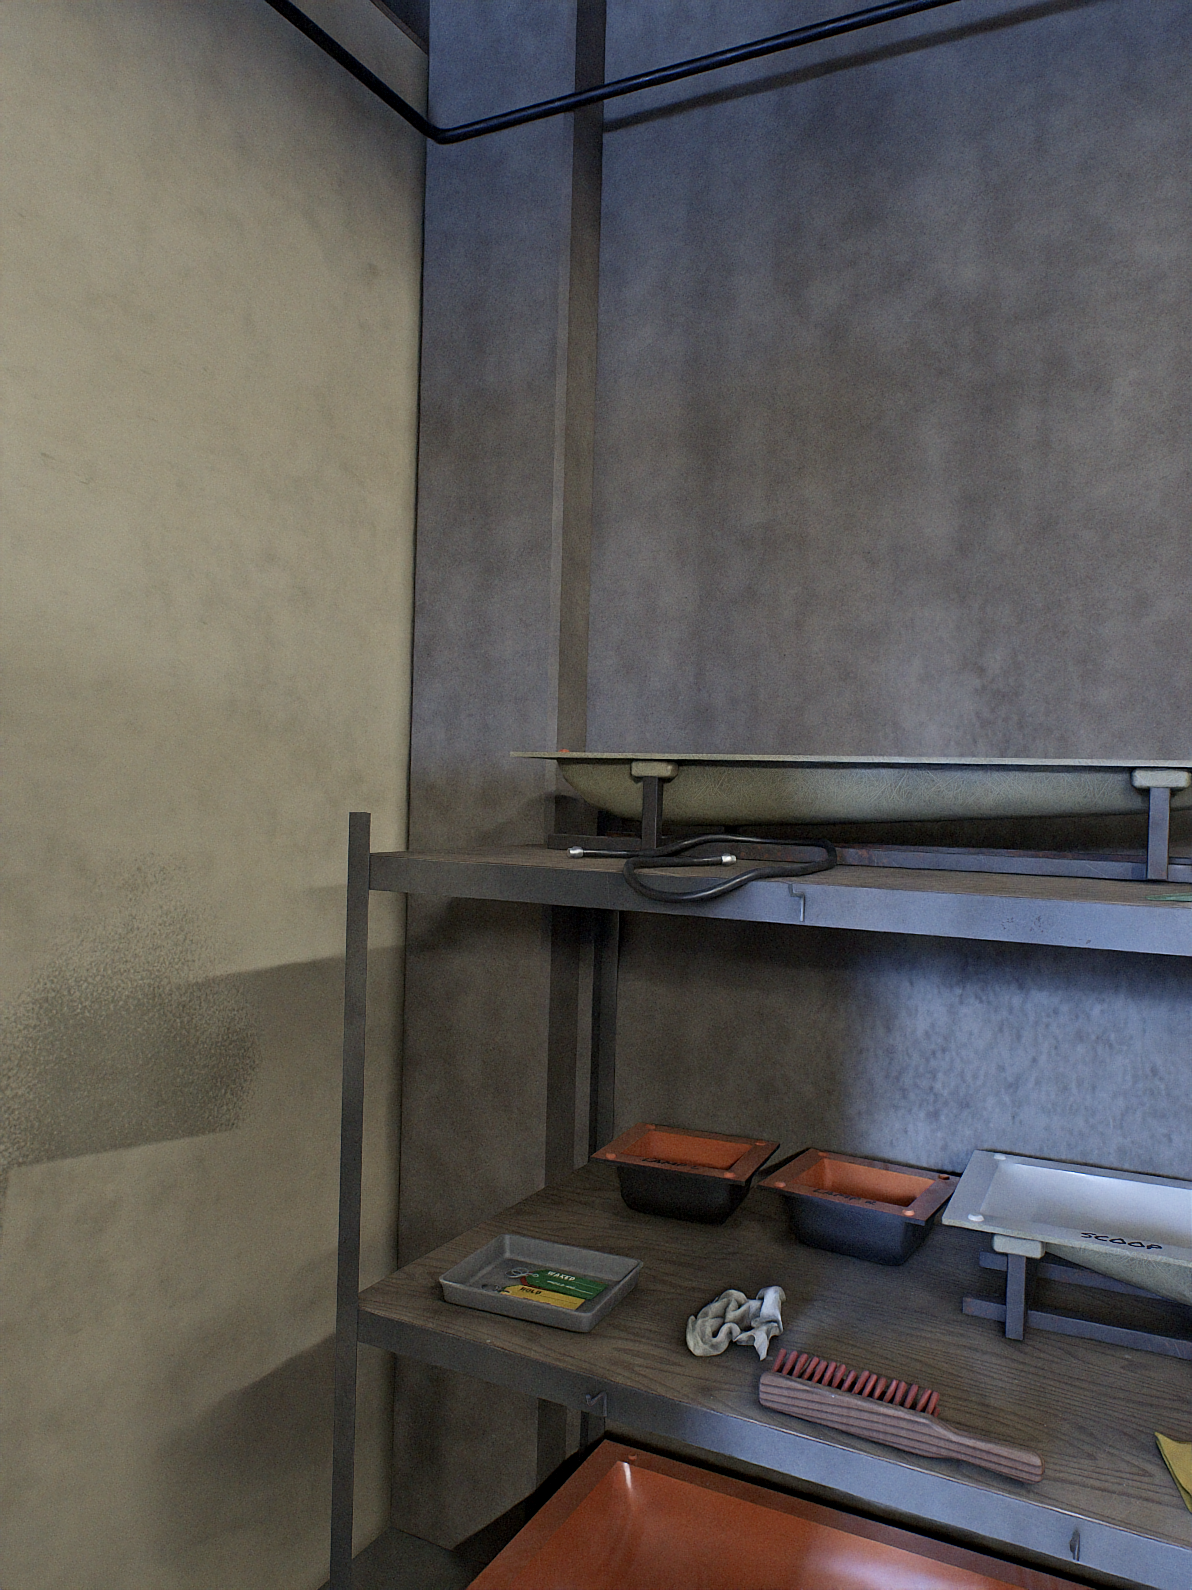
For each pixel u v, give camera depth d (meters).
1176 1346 1.602
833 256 2.212
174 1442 1.991
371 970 2.419
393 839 2.470
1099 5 1.998
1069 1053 2.016
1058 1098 2.025
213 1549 2.078
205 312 1.975
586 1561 2.071
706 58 2.157
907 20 2.149
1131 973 1.972
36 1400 1.752
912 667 2.142
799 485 2.242
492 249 2.400
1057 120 2.029
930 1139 2.125
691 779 1.825
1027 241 2.051
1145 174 1.964
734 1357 1.567
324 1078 2.300
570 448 2.358
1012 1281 1.629
